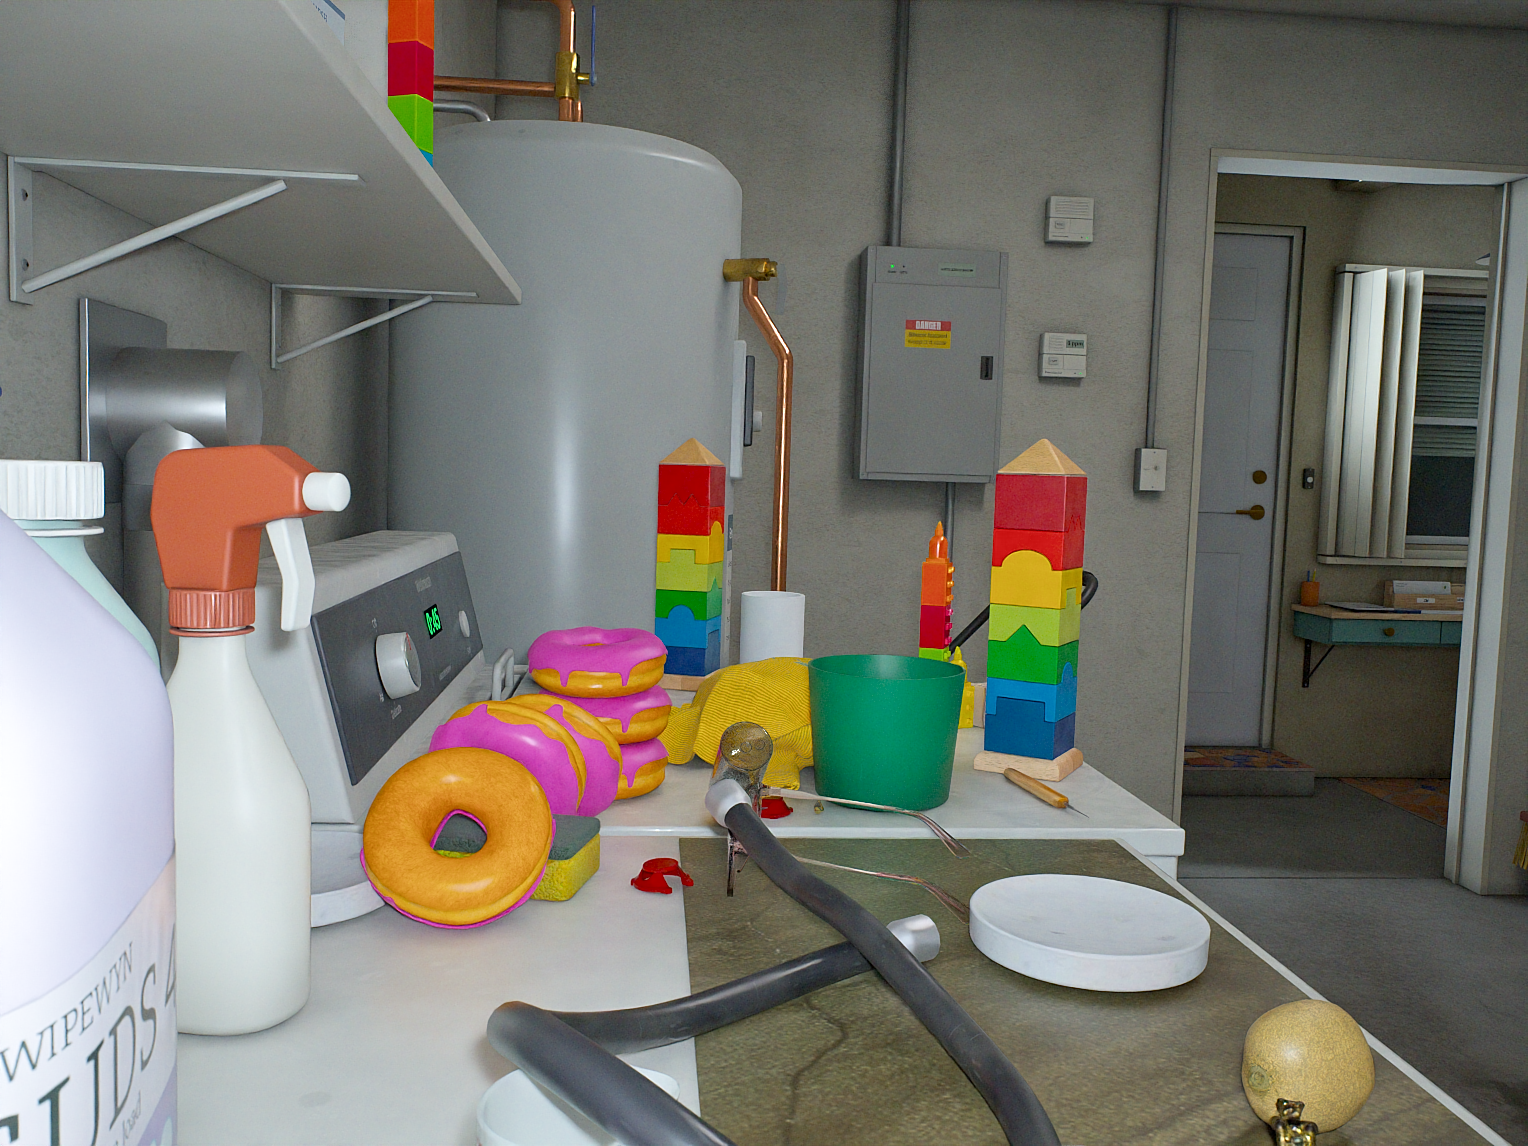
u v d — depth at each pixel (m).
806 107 3.264
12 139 0.756
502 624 1.599
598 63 3.207
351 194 0.883
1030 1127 0.436
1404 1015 2.768
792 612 1.443
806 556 3.357
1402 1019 2.746
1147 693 3.475
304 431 1.502
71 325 0.894
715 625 1.405
